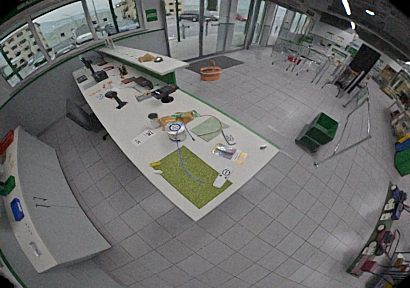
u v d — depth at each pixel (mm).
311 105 2442
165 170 763
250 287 866
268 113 2229
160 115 980
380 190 1442
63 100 1880
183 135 822
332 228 1230
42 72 1170
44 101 1569
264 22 3212
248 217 1395
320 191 1533
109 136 1915
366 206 1328
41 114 1673
